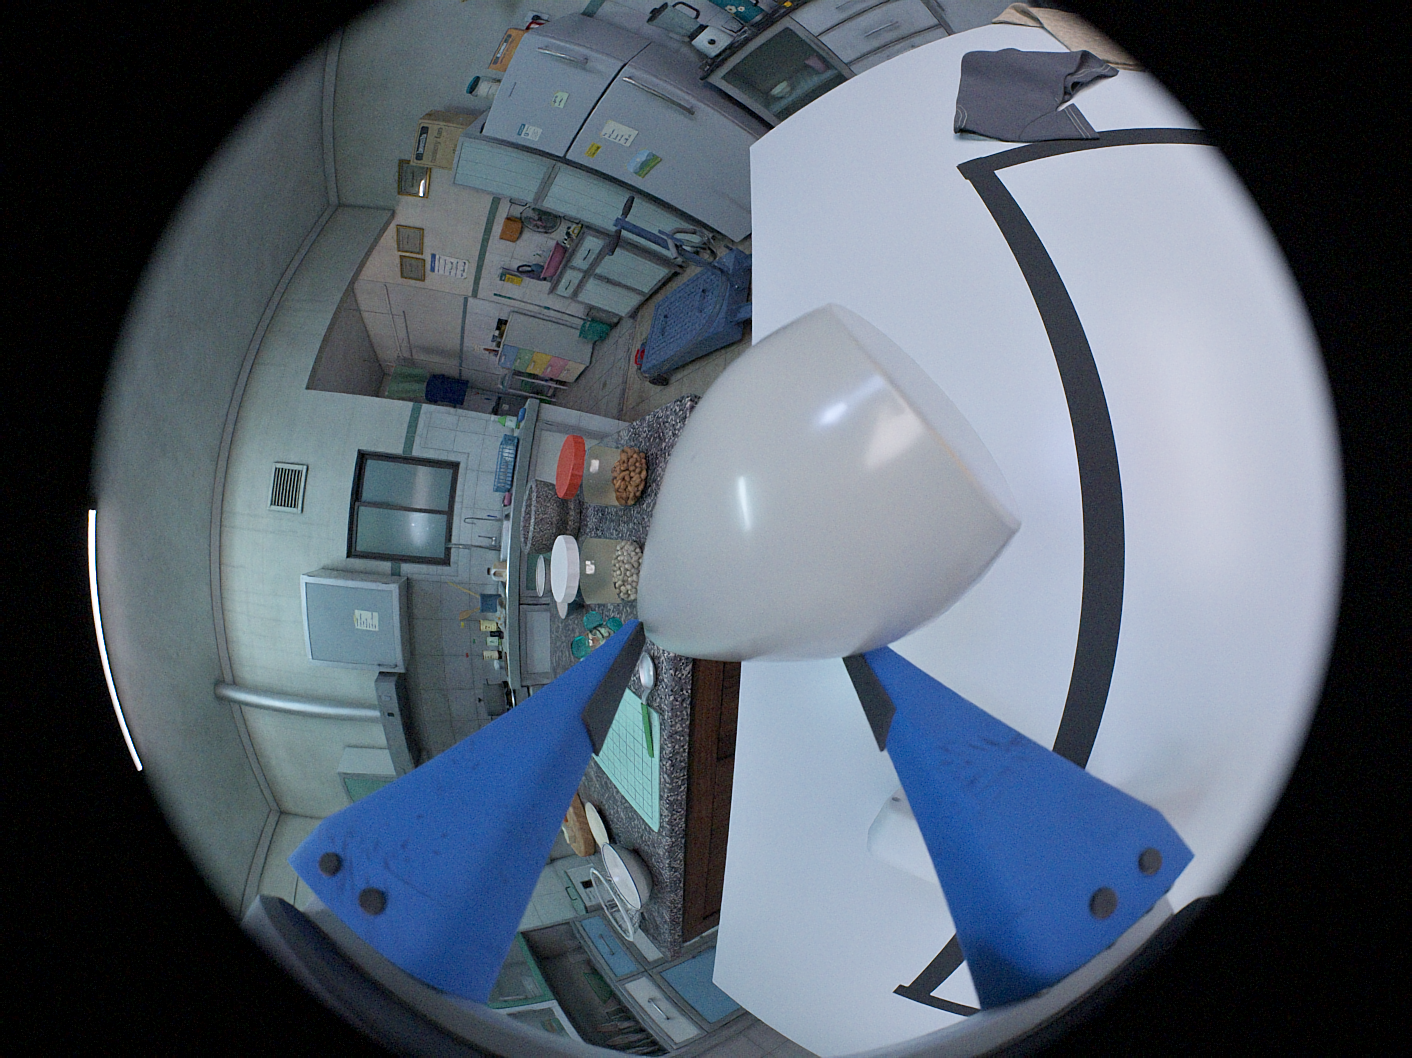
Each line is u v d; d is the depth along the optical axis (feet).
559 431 5.969
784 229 1.083
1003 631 0.529
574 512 2.189
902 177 0.670
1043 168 0.319
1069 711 0.383
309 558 4.002
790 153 1.064
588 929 2.770
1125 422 0.345
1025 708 0.458
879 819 0.470
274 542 3.391
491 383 15.894
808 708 0.869
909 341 0.726
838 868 0.667
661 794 1.254
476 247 6.587
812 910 0.671
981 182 0.480
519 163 3.501
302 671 3.552
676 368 6.867
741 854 0.955
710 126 2.867
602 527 1.890
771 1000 0.582
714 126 2.866
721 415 0.169
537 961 2.053
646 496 1.513
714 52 1.869
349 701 4.232
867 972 0.420
